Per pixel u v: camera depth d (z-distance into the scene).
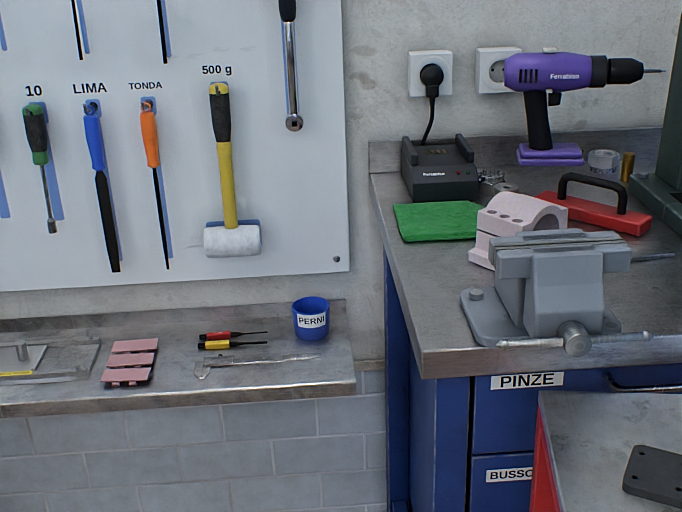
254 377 1.438
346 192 1.513
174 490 1.799
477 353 0.938
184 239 1.532
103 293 1.593
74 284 1.556
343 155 1.483
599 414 0.903
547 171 1.476
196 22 1.368
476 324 0.955
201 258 1.551
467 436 1.035
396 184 1.441
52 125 1.426
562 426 0.886
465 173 1.338
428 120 1.488
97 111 1.420
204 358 1.486
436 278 1.099
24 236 1.509
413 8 1.403
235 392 1.411
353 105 1.468
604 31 1.441
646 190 1.299
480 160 1.502
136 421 1.716
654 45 1.457
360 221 1.564
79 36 1.324
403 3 1.398
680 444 0.851
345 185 1.507
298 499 1.832
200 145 1.458
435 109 1.480
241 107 1.434
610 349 0.947
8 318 1.603
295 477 1.806
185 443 1.748
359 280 1.617
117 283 1.561
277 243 1.548
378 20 1.408
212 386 1.417
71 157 1.452
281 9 1.329
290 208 1.519
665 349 0.952
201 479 1.791
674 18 1.439
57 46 1.370
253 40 1.387
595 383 1.017
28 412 1.401
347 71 1.441
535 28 1.431
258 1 1.360
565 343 0.842
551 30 1.434
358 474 1.814
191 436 1.742
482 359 0.942
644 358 0.956
